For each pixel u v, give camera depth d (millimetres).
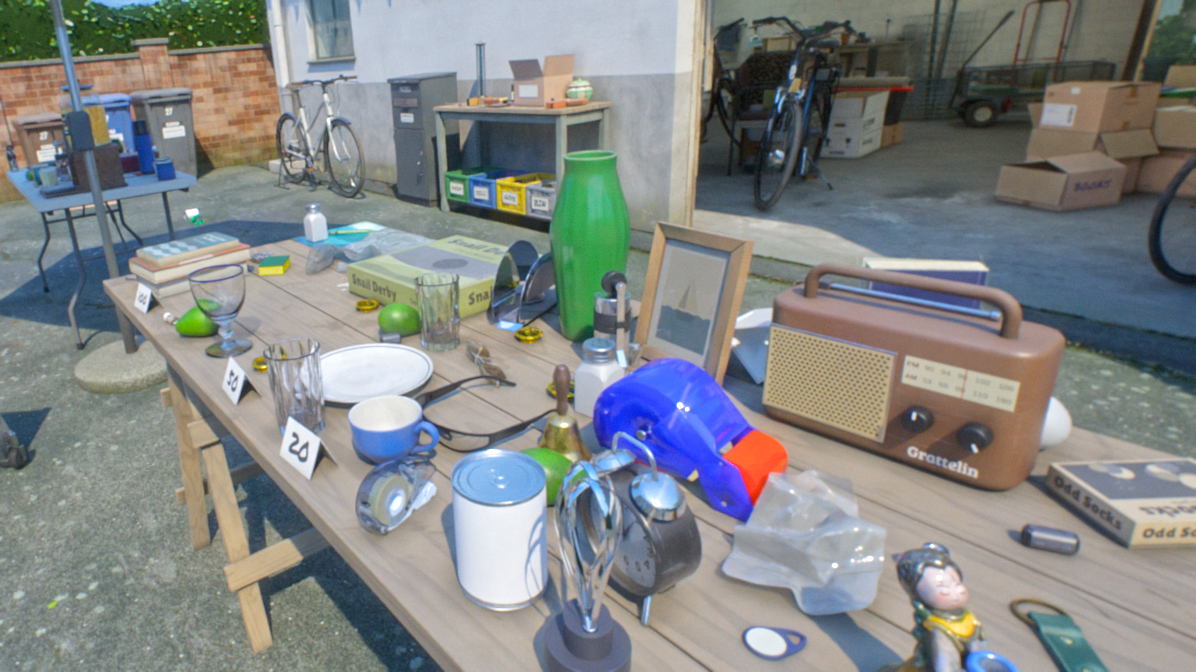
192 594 1721
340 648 1526
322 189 6991
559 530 473
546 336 1166
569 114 4303
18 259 5237
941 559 456
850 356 764
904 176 5365
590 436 862
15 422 2686
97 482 2237
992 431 679
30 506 2140
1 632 1653
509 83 5220
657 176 4325
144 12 8771
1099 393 2244
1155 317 2724
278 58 8152
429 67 5993
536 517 586
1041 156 4215
